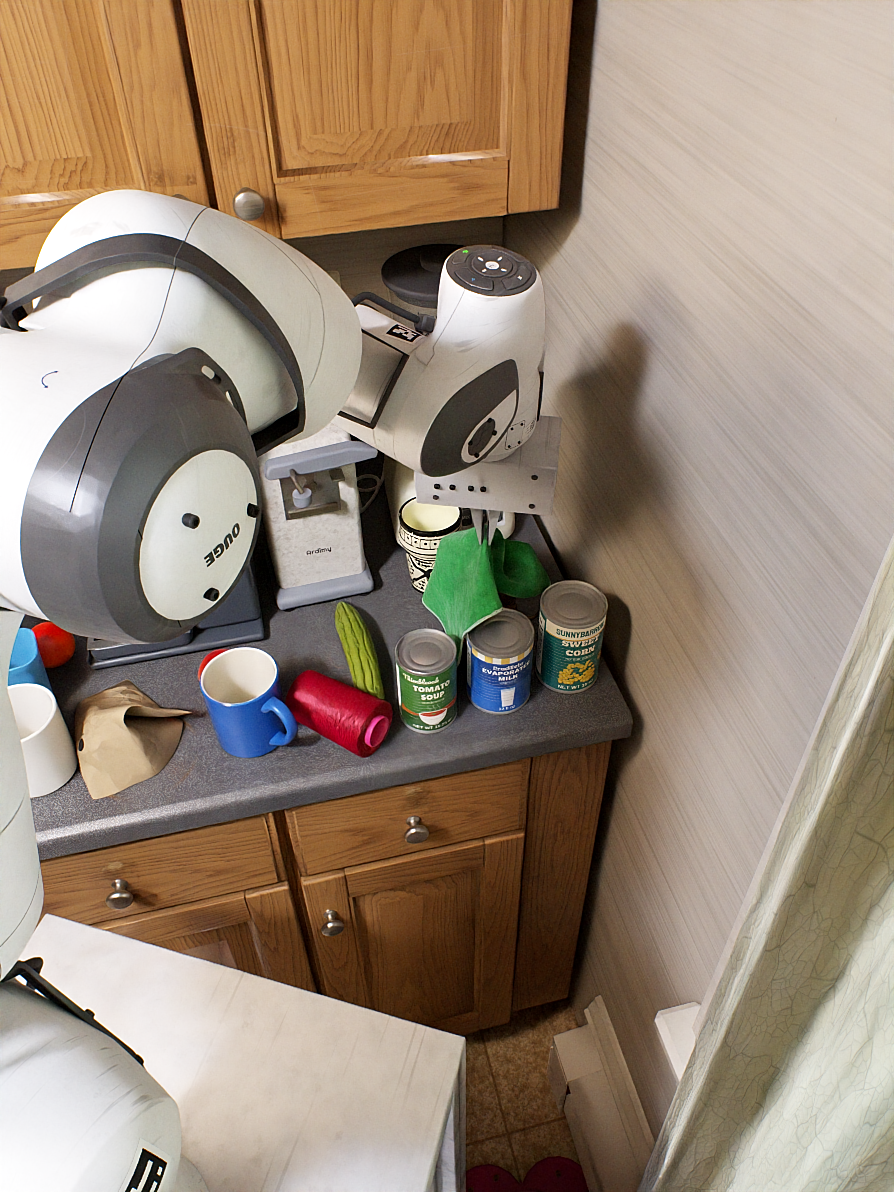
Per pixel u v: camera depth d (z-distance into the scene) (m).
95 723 0.990
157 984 0.850
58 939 0.883
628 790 1.189
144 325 0.384
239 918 1.171
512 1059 1.662
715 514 0.821
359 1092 0.781
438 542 1.142
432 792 1.088
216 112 0.830
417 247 1.162
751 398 0.727
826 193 0.594
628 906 1.275
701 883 1.001
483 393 0.693
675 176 0.786
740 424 0.751
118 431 0.320
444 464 0.709
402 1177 0.735
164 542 0.328
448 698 1.025
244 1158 0.746
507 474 0.869
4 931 0.392
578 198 1.008
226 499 0.346
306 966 1.296
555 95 0.889
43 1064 0.436
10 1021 0.456
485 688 1.044
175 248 0.382
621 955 1.350
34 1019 0.462
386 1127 0.761
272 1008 0.833
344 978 1.347
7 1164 0.406
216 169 0.861
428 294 1.069
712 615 0.862
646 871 1.174
